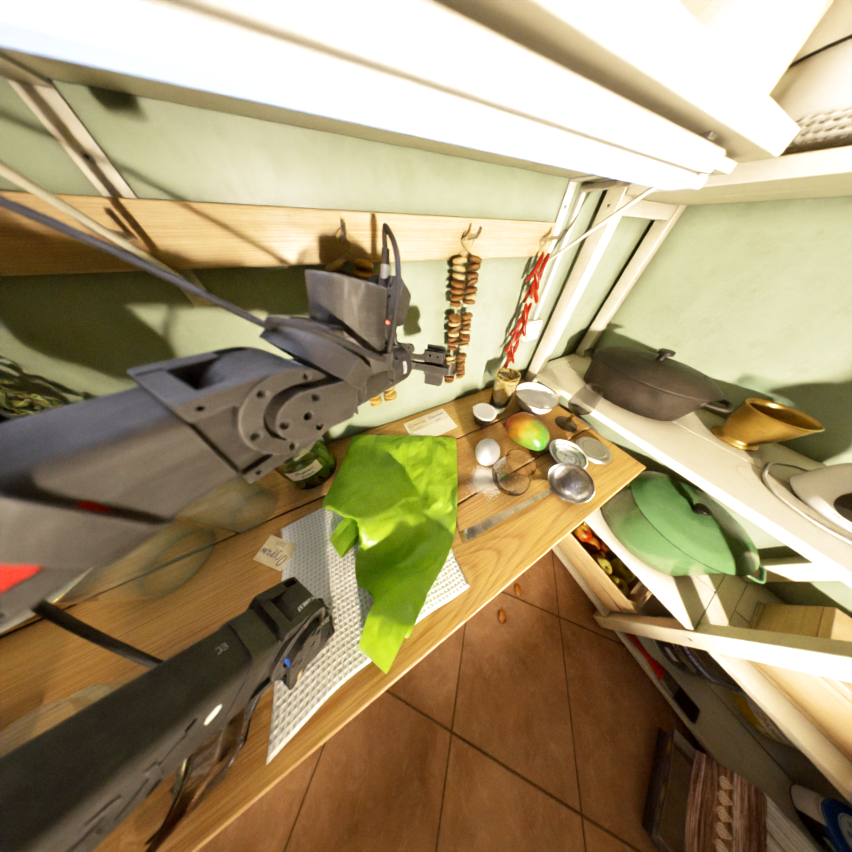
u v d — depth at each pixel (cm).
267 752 21.8
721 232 48.5
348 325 14.0
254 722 23.1
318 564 33.9
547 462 50.0
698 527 53.6
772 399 49.1
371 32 8.4
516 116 12.4
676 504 58.0
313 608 22.2
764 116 20.0
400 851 52.4
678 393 47.7
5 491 5.3
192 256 22.3
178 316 25.9
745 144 22.4
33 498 5.6
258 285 27.5
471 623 83.1
